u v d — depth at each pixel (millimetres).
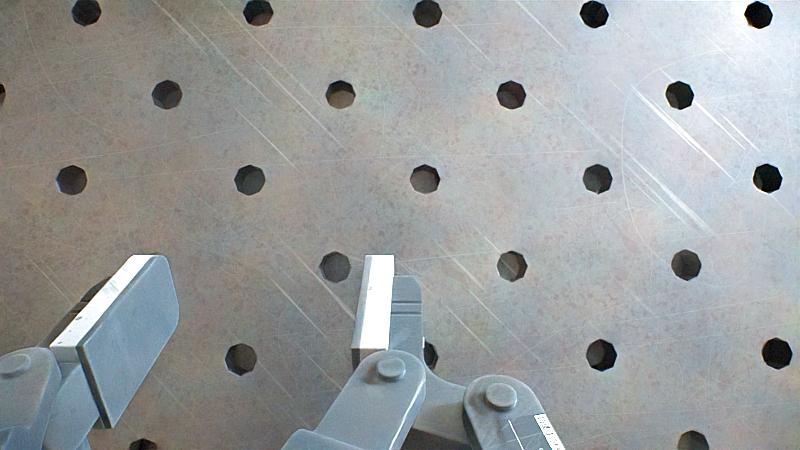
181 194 219
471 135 224
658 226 222
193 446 208
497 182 222
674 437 213
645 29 231
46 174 218
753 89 229
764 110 228
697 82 229
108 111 221
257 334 213
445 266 218
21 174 218
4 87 222
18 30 224
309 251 217
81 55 224
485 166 223
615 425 213
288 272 216
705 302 219
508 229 220
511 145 224
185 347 212
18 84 222
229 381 211
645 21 231
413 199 220
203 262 216
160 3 227
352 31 228
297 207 219
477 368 214
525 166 223
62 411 99
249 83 224
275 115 223
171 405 210
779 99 229
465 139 224
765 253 221
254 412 210
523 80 227
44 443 98
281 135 222
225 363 212
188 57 225
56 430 99
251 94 224
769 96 229
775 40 231
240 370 219
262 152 221
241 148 221
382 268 125
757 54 231
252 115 223
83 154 219
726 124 227
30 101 221
